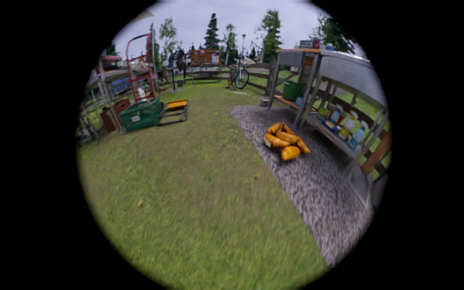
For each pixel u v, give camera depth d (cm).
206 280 11.9
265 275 13.6
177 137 68.0
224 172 49.4
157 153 53.5
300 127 89.9
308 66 103.4
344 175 47.0
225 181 45.4
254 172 49.5
